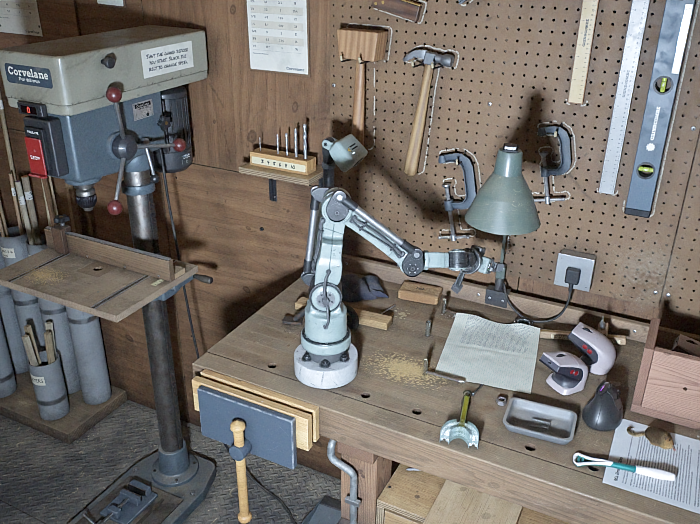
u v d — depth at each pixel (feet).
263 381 5.055
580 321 5.784
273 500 7.858
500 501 5.093
